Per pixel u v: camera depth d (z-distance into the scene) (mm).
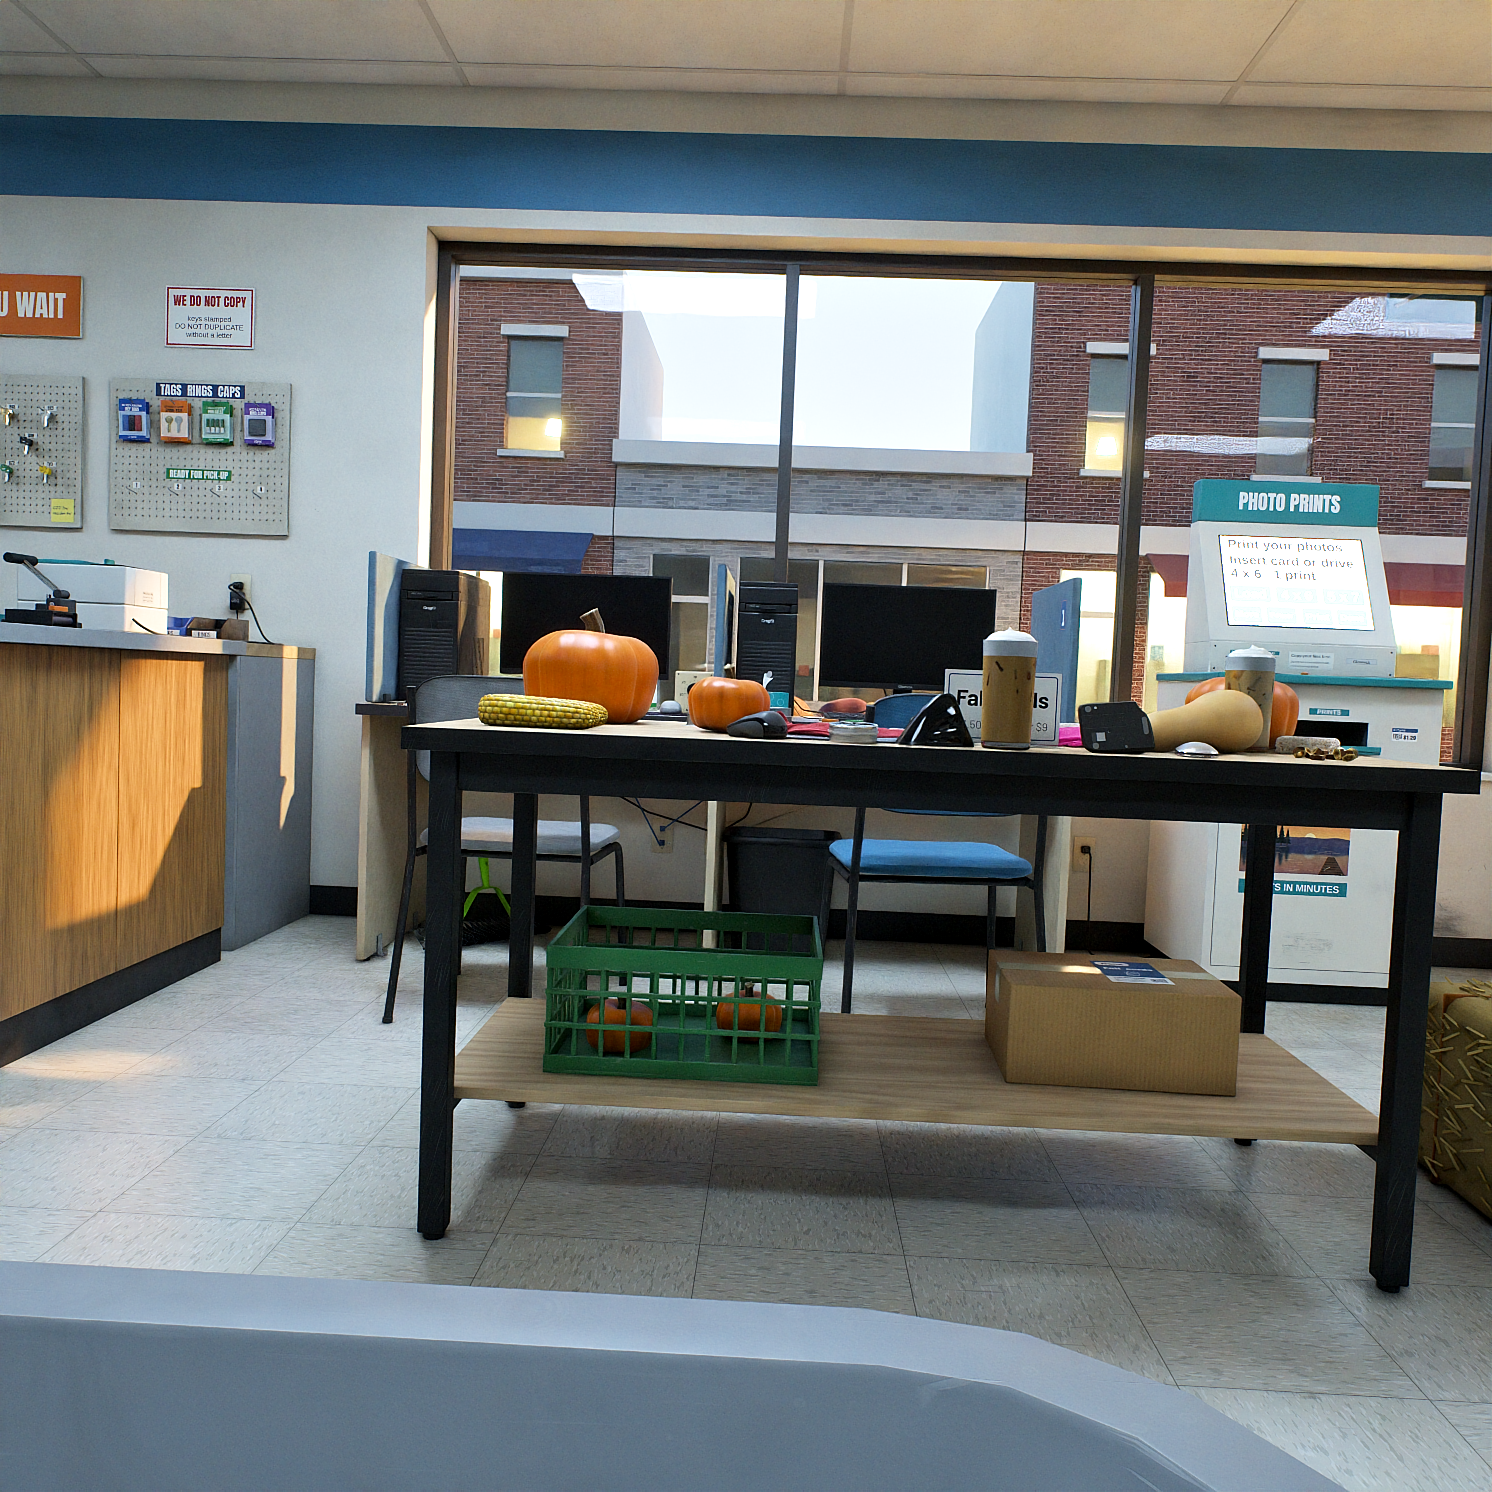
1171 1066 1917
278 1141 2142
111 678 2794
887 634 3750
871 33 3549
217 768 3338
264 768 3707
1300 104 3866
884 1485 141
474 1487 143
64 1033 2681
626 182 3962
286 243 4010
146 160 4011
